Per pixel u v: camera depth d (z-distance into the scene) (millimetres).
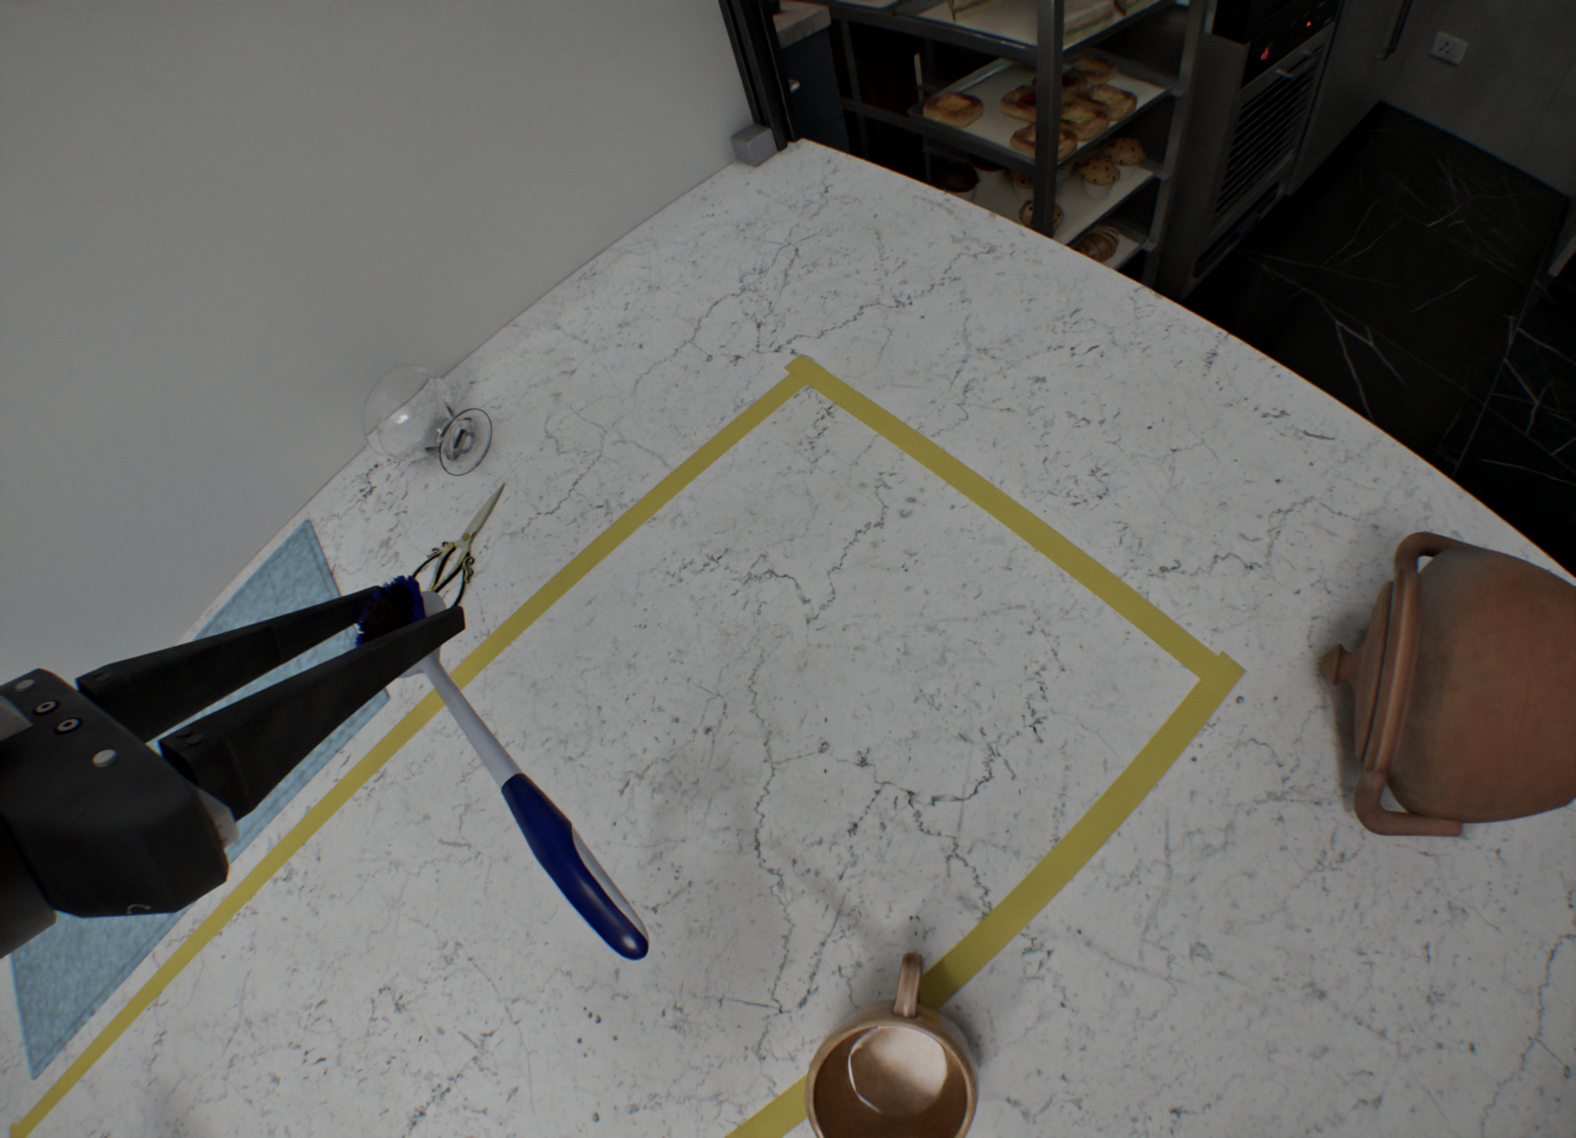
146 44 327
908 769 429
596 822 455
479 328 710
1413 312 1400
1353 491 438
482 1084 382
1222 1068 303
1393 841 332
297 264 527
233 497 610
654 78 647
